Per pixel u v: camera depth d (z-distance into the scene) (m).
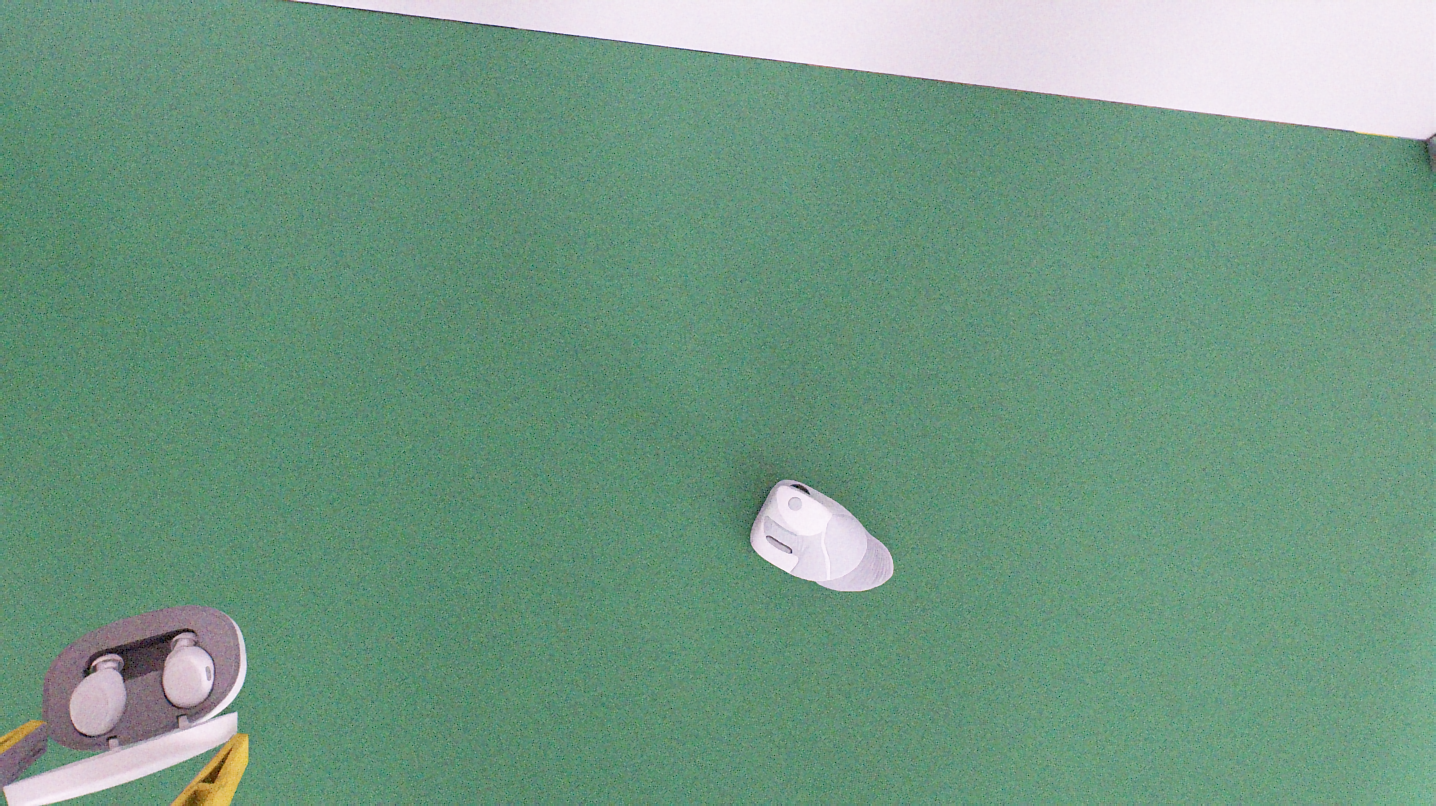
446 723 0.552
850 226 0.689
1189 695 0.587
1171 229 0.707
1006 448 0.636
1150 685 0.587
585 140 0.699
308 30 0.717
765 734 0.562
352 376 0.623
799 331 0.656
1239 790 0.569
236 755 0.255
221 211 0.659
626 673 0.569
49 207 0.651
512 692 0.561
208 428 0.604
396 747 0.546
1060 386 0.655
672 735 0.558
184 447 0.599
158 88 0.690
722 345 0.649
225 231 0.654
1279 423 0.656
